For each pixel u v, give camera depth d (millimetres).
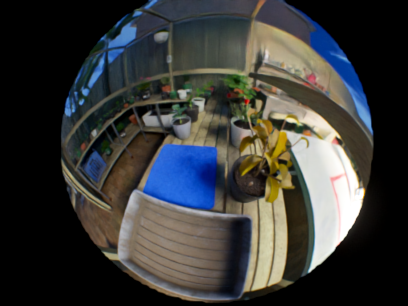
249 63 950
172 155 389
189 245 156
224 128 555
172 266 87
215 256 135
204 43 889
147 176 305
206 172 339
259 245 153
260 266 91
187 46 854
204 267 103
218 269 99
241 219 203
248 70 1023
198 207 246
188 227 198
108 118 740
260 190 197
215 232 193
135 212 179
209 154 403
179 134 440
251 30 573
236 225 208
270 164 133
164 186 284
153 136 1657
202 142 461
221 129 546
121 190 788
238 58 955
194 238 173
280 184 88
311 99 191
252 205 254
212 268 102
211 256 135
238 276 68
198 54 954
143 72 1068
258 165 202
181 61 1099
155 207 224
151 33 573
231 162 381
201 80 1239
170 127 1359
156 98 1119
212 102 886
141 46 677
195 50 993
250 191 197
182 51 974
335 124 105
